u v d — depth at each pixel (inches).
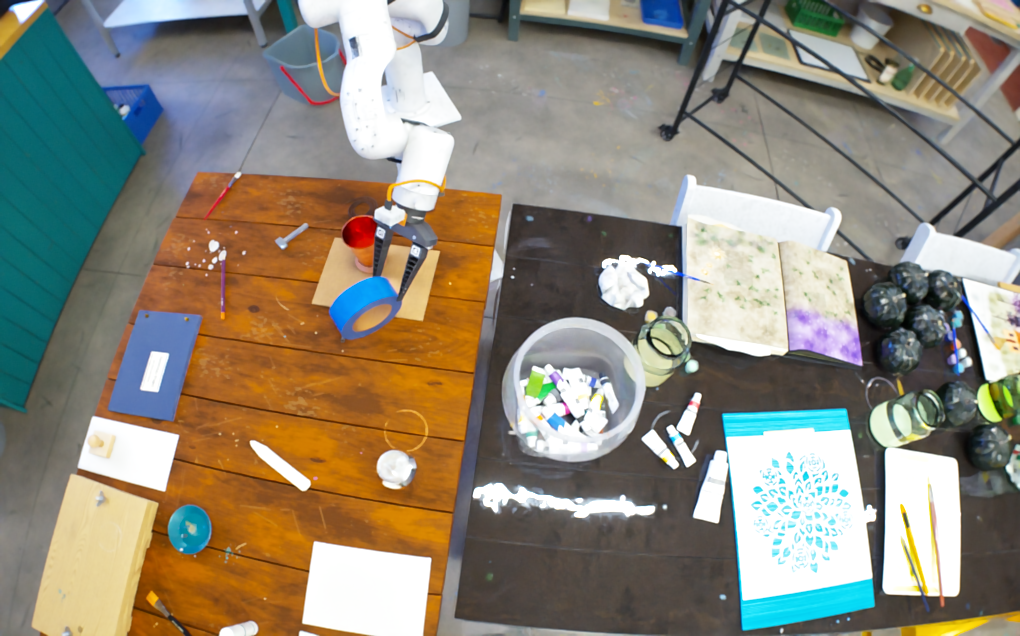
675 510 36.27
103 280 76.44
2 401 60.90
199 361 38.74
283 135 90.03
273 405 37.52
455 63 99.21
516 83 96.92
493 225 44.77
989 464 35.29
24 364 65.25
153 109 90.40
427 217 44.95
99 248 79.12
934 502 35.50
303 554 33.14
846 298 43.51
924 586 32.28
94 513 31.31
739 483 36.88
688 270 43.02
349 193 45.92
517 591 33.73
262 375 38.48
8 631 51.96
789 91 101.07
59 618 27.80
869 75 93.69
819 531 35.26
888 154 95.04
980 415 39.56
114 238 80.03
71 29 110.33
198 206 45.17
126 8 97.96
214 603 31.22
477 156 88.32
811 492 36.57
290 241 43.63
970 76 83.26
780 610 32.82
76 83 66.35
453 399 38.24
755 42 94.65
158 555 32.28
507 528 35.57
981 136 102.09
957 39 84.10
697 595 33.65
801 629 32.34
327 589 32.22
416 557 33.43
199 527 33.22
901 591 32.42
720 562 34.64
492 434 38.41
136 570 30.70
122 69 100.54
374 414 37.56
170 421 36.57
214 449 35.88
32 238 64.22
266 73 97.92
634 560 34.74
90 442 33.35
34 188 62.85
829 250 82.99
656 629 32.66
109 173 79.34
